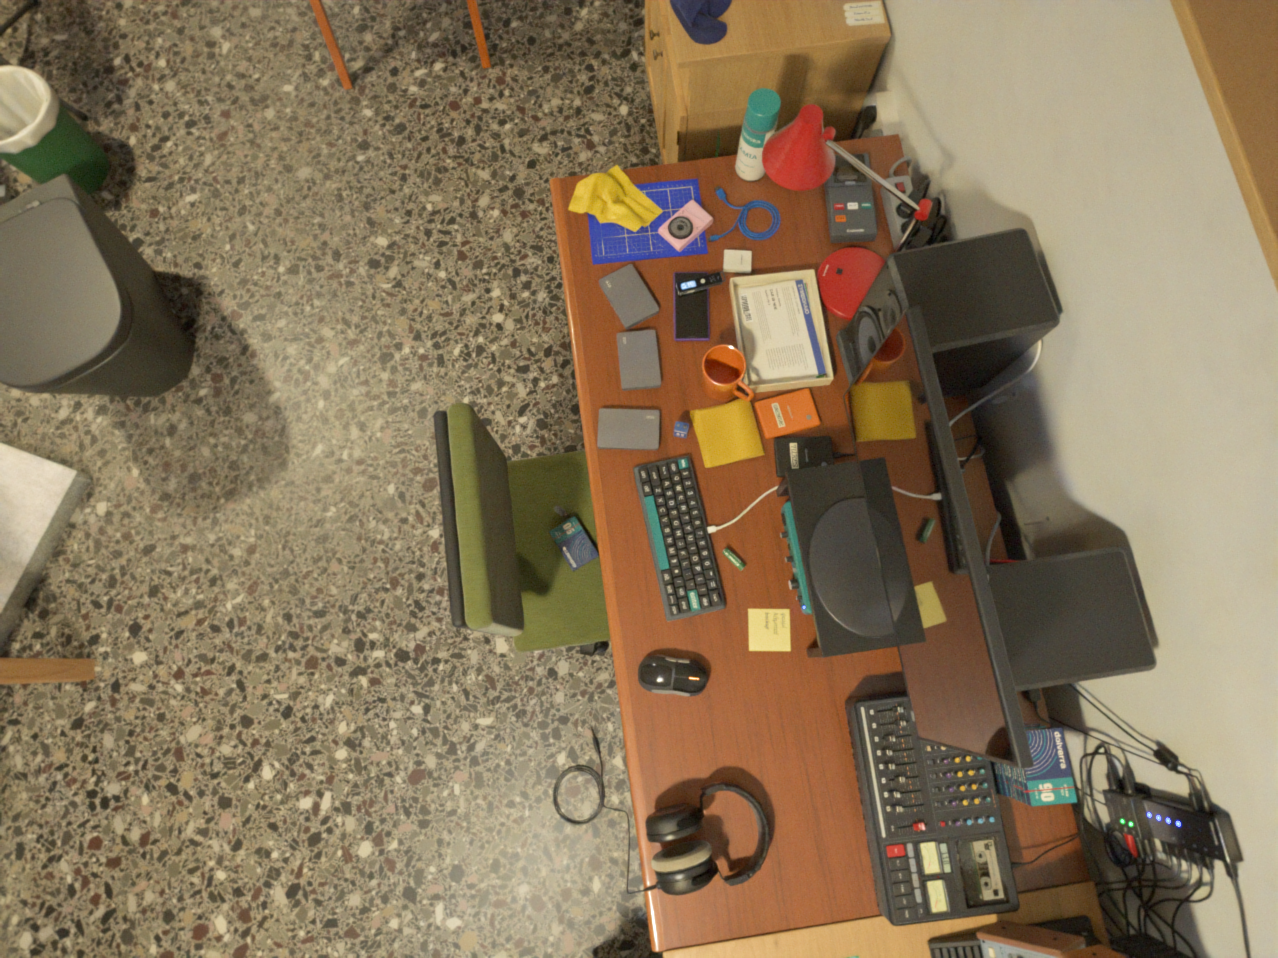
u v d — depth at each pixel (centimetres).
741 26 172.1
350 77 255.7
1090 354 120.0
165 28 262.1
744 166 158.8
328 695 211.3
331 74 257.6
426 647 214.2
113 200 246.8
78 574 219.1
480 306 238.0
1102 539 123.7
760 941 129.5
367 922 198.2
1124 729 122.5
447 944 197.0
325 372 233.1
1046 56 120.2
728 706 138.3
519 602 156.3
